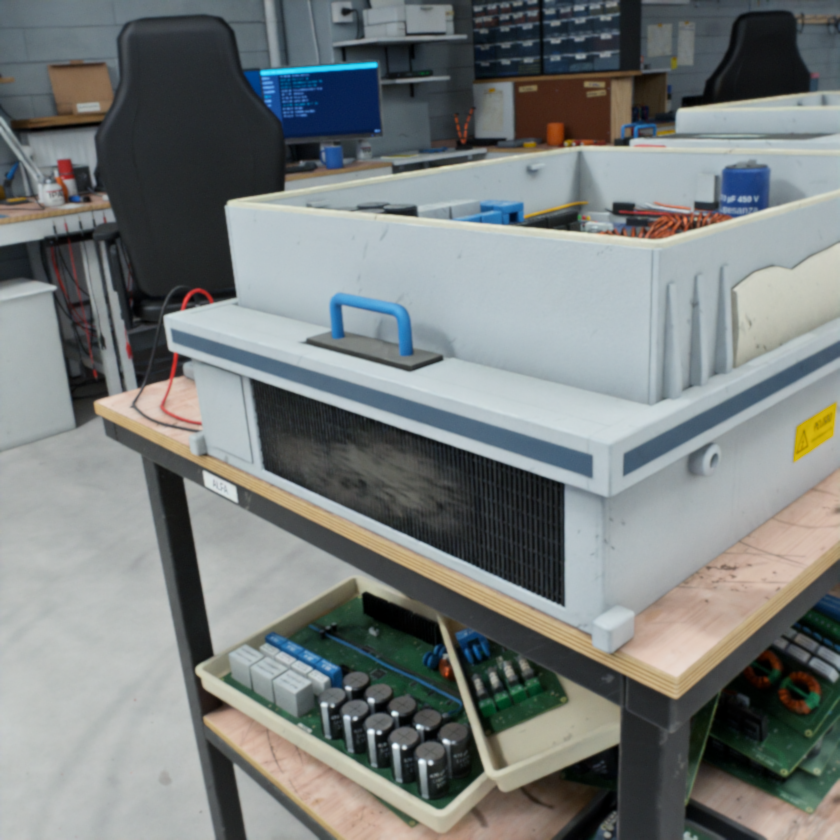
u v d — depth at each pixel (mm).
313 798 1045
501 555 603
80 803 1552
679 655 537
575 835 953
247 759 1125
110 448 3131
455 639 1171
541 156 1107
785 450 677
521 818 996
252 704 1082
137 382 3834
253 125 2665
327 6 4144
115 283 3039
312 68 4055
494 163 1055
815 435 709
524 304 598
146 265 2773
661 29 6410
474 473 602
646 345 536
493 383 595
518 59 4565
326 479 737
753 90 4484
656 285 519
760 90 4492
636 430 503
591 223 935
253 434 803
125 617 2106
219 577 2254
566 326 577
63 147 3751
